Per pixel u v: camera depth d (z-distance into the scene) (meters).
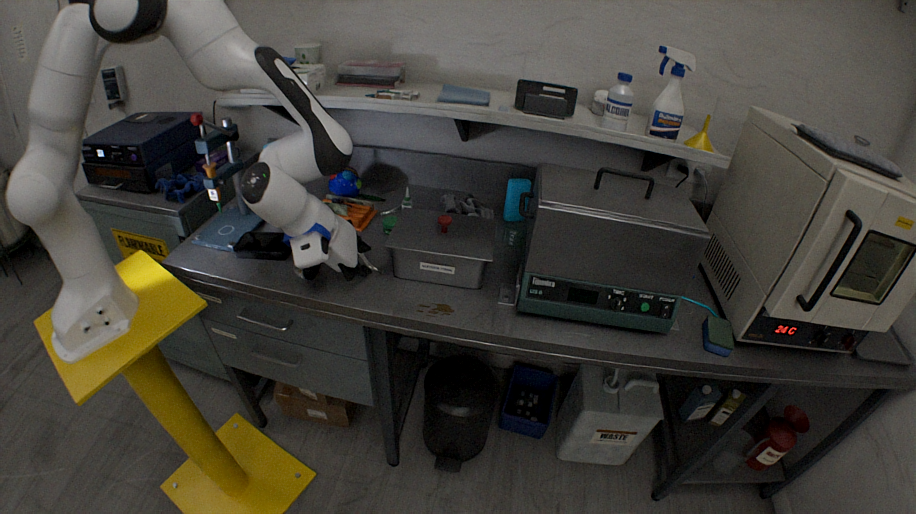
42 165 0.416
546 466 1.387
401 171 1.274
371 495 1.253
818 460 1.023
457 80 1.107
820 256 0.567
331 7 1.027
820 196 0.548
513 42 1.016
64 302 0.553
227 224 1.015
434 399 1.208
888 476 0.682
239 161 0.975
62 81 0.401
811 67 0.836
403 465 1.362
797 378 0.729
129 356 0.597
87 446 1.151
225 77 0.535
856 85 0.811
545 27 0.975
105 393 1.374
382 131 1.241
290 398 1.373
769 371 0.730
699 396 1.271
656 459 1.399
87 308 0.574
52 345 0.572
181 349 1.429
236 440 1.335
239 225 1.015
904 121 0.802
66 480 1.003
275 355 1.011
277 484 1.223
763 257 0.717
